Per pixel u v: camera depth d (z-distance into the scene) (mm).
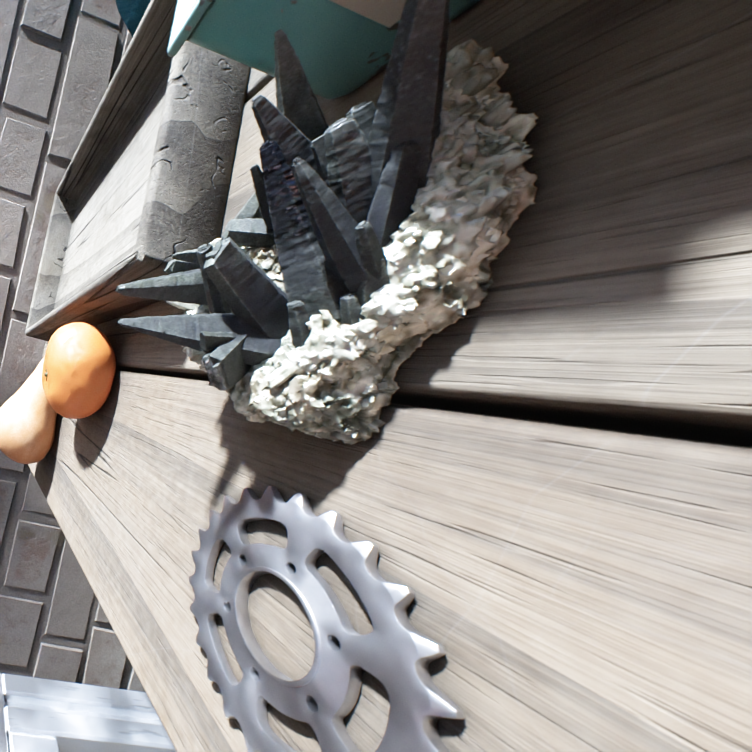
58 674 573
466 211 68
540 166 69
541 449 61
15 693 257
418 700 66
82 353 223
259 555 104
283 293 94
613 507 54
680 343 52
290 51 86
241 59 110
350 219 77
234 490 123
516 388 66
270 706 96
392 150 73
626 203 59
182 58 163
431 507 73
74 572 573
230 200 162
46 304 449
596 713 51
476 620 64
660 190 56
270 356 95
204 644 116
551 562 58
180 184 160
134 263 163
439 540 71
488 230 68
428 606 71
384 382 84
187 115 162
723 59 53
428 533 73
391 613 73
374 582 77
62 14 544
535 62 73
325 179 83
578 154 65
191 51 163
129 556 177
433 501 73
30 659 569
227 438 132
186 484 148
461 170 70
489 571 64
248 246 106
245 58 109
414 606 73
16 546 559
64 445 314
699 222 52
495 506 65
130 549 177
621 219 59
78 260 385
